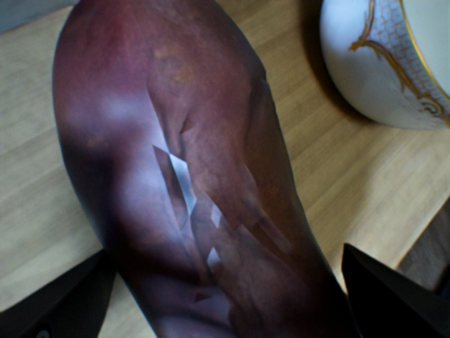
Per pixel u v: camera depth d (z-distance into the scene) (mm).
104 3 90
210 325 99
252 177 94
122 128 89
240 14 172
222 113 91
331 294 108
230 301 95
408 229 215
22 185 122
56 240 125
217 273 94
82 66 89
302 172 181
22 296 118
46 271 122
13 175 121
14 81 124
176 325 104
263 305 96
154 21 86
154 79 85
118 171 91
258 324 97
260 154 99
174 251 94
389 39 142
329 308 105
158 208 90
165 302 101
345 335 107
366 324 106
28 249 121
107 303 117
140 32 85
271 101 107
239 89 95
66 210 127
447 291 1497
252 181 94
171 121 86
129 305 134
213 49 92
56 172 127
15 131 122
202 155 89
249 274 95
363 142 204
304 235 106
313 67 192
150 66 85
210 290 95
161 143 87
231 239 93
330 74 182
